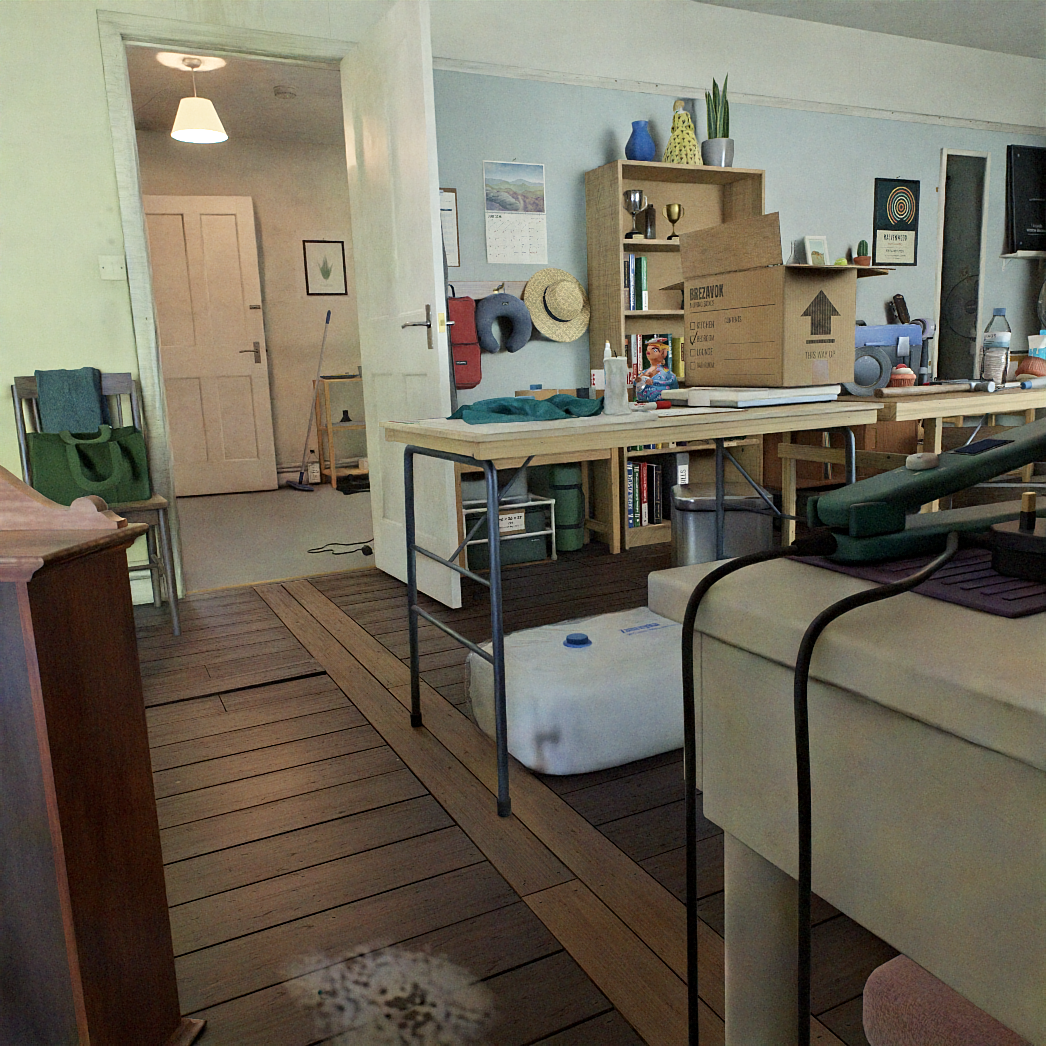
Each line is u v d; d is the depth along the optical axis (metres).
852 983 1.239
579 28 3.920
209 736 2.161
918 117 4.865
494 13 3.739
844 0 4.224
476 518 3.693
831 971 1.264
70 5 3.070
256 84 5.102
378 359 3.497
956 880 0.347
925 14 4.452
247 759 2.025
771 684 0.430
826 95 4.580
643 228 4.165
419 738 2.099
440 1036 1.170
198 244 6.056
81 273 3.194
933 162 4.981
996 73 5.102
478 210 3.827
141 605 3.415
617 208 3.798
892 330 2.399
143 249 3.260
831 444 4.660
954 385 2.241
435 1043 1.161
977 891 0.339
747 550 2.598
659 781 1.840
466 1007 1.222
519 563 3.822
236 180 6.271
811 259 4.525
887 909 0.381
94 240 3.198
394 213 3.194
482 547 3.723
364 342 3.617
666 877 1.504
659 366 2.273
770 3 4.220
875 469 4.524
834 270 1.993
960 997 0.581
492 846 1.620
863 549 0.469
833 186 4.685
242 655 2.764
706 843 1.602
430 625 3.001
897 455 2.205
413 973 1.293
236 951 1.359
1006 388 2.241
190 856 1.630
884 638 0.366
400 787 1.861
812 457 2.461
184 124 4.614
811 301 1.974
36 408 3.114
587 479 4.161
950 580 0.436
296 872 1.565
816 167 4.617
